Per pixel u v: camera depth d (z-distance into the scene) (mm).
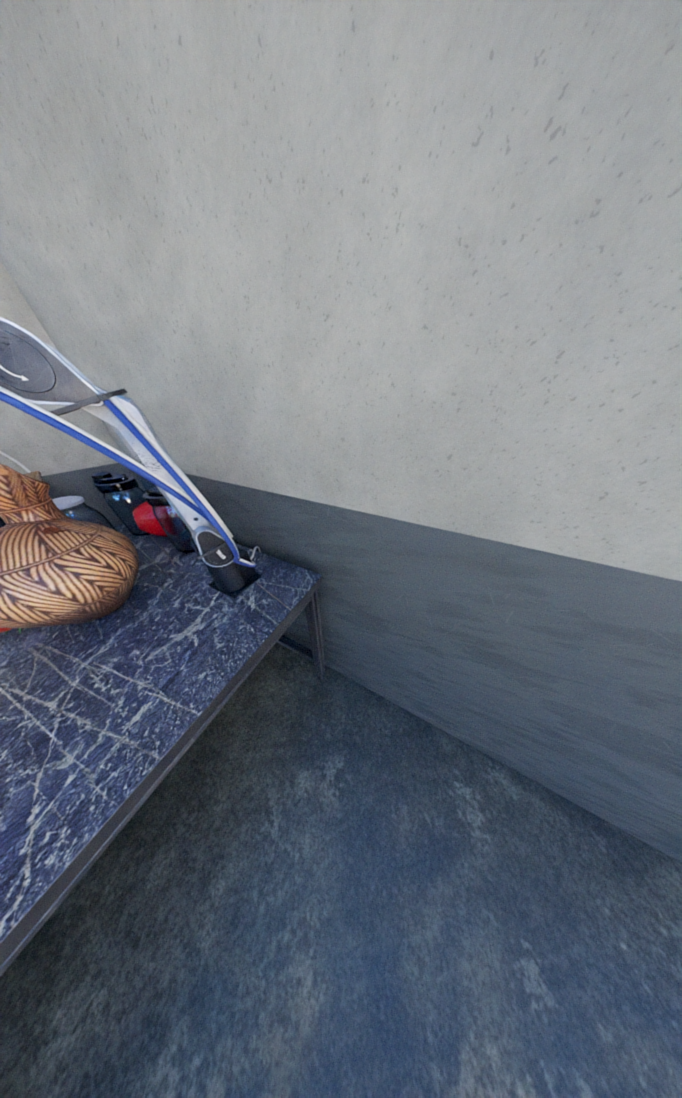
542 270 172
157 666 346
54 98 252
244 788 693
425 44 144
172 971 471
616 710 387
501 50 135
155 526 593
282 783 701
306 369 297
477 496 290
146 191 263
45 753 261
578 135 139
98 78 225
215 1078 397
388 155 174
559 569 294
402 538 386
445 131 158
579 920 516
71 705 302
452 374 231
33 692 315
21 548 304
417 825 632
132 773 247
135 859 586
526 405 219
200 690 317
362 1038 421
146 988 458
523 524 284
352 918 519
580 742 485
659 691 329
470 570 359
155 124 226
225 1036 423
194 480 598
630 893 544
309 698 900
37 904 186
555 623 344
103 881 559
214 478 550
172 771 725
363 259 213
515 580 333
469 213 172
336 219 206
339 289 234
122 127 239
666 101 123
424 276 201
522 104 141
